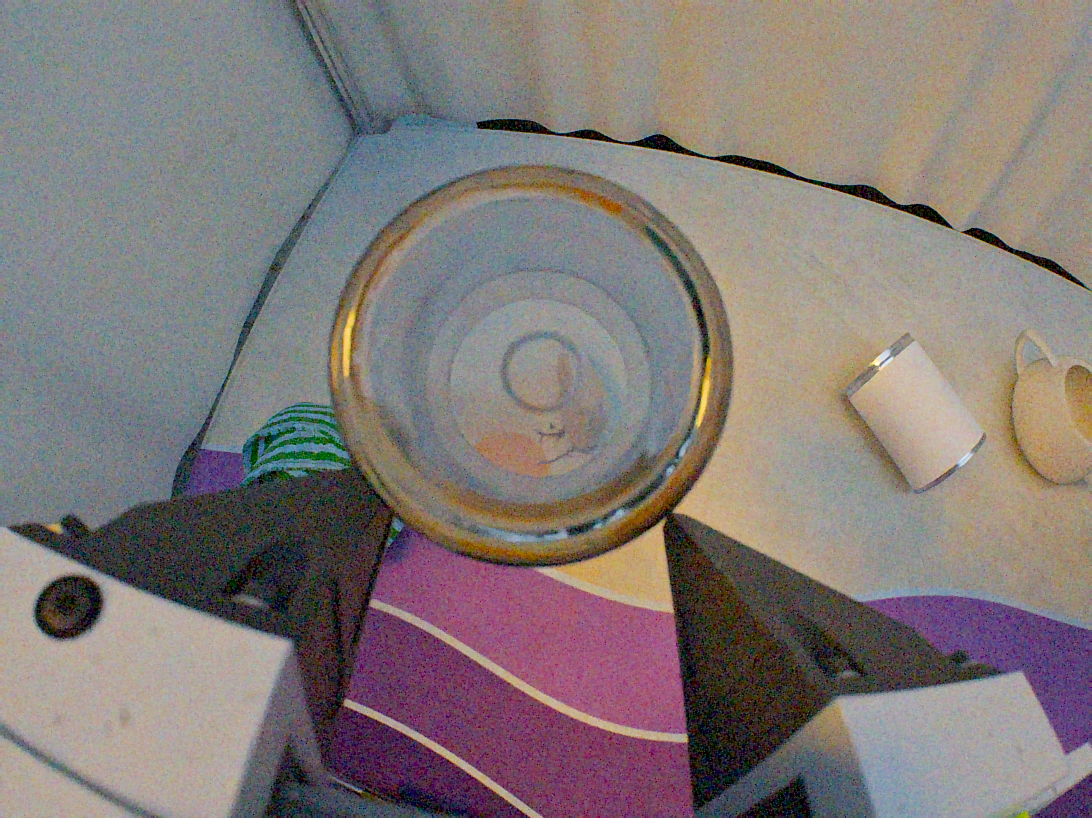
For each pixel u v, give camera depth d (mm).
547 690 380
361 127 610
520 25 451
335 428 432
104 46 262
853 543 385
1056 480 335
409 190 573
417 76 549
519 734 369
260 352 523
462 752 368
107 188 323
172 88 346
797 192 510
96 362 353
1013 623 329
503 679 387
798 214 499
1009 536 358
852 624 68
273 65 444
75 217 299
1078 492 353
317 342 516
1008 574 346
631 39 430
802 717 51
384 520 87
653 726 359
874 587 369
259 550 58
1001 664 319
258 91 443
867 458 407
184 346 451
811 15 339
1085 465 306
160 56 317
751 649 67
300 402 478
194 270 450
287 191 547
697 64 433
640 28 419
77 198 296
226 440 492
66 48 229
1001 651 323
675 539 105
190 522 58
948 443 328
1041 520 354
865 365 435
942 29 291
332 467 409
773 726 56
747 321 465
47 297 290
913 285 456
